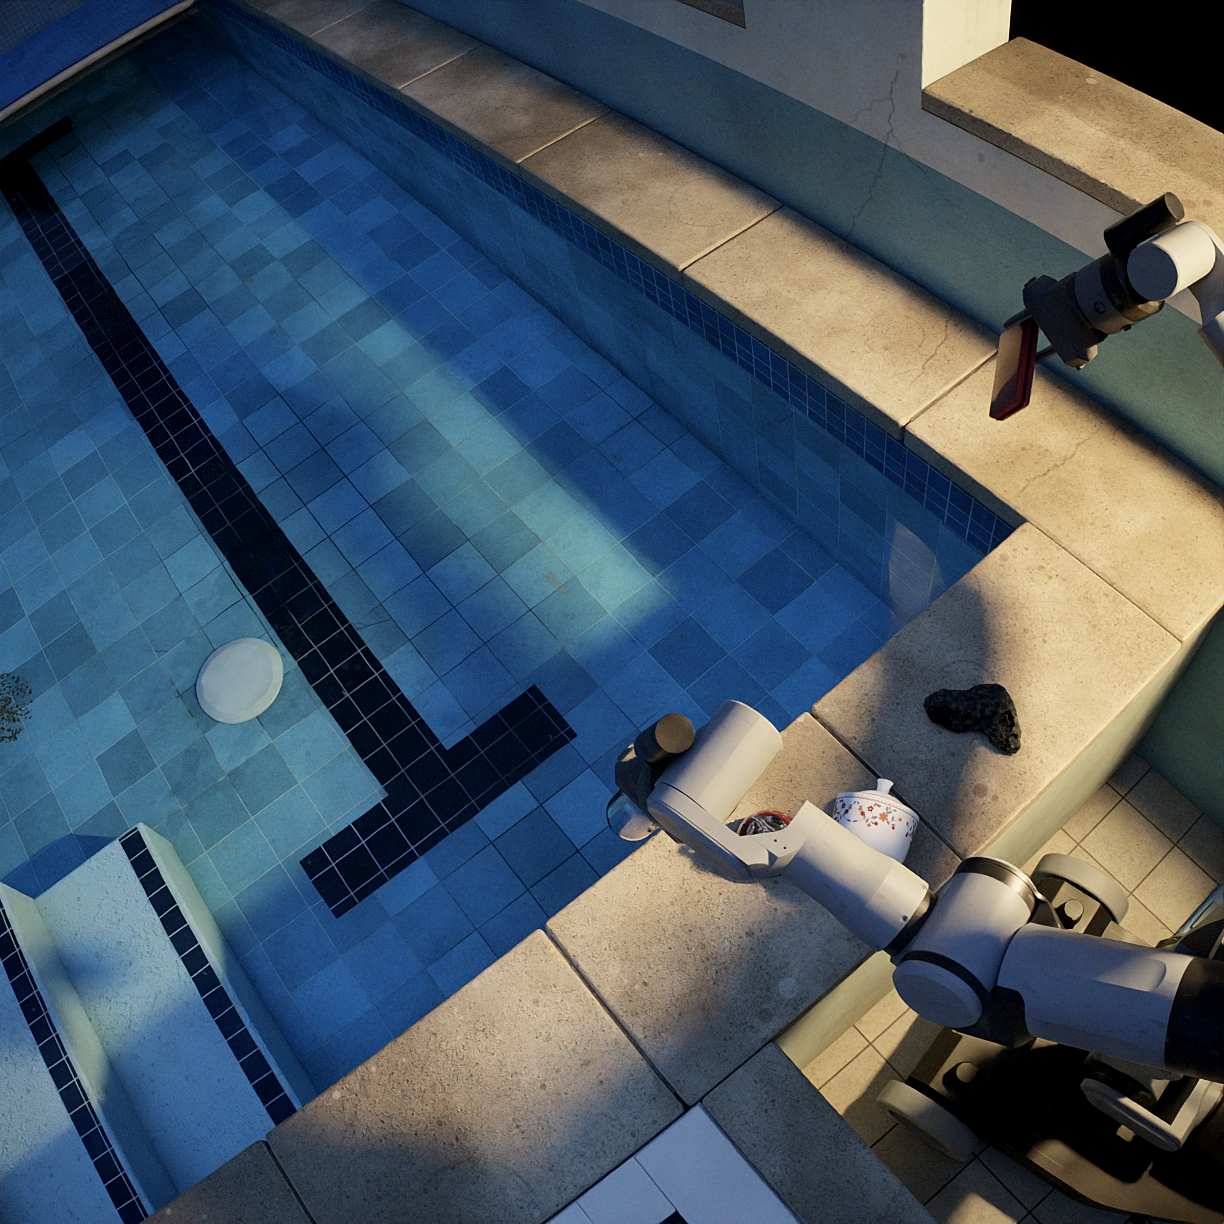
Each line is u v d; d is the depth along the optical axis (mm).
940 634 1414
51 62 3316
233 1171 1171
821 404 1831
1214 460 1447
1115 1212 1617
